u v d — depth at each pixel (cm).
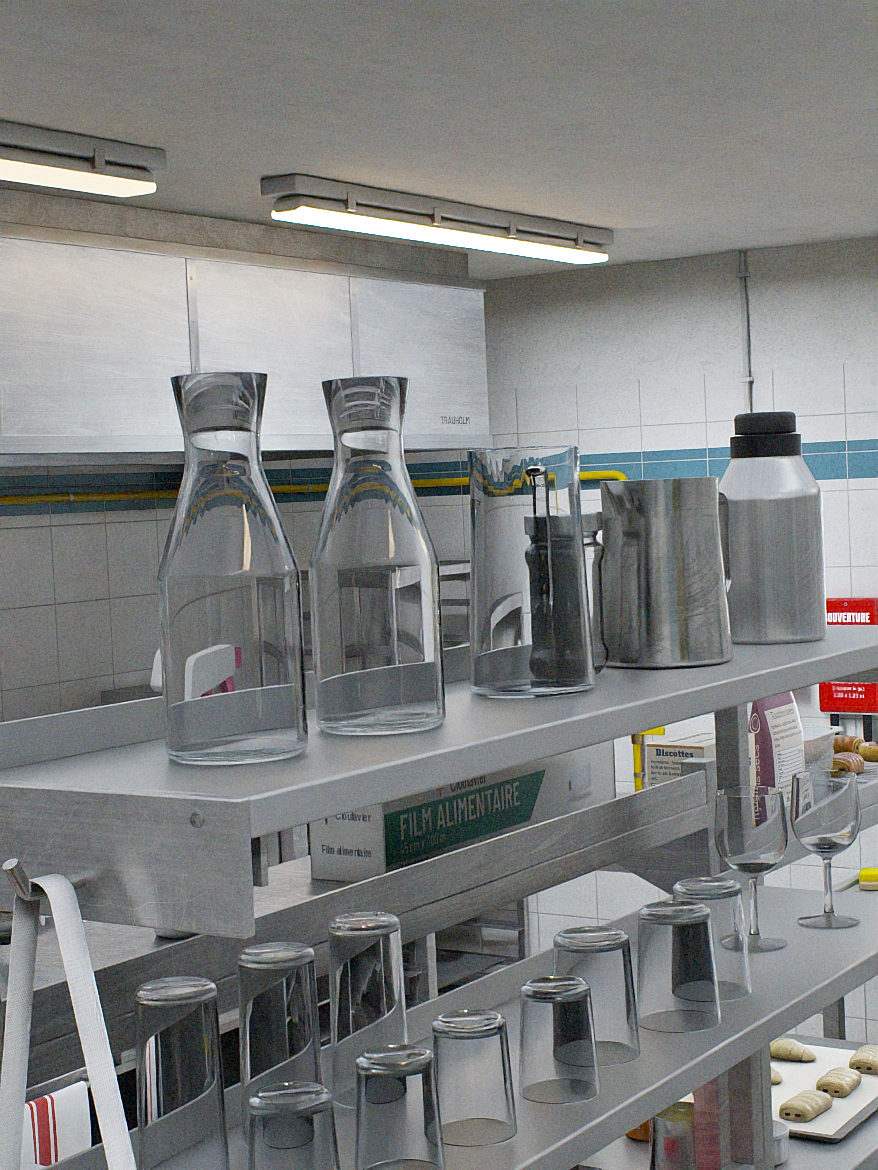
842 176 398.6
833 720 513.6
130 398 390.7
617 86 297.9
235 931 110.8
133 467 523.1
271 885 196.2
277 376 430.2
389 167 363.1
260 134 324.4
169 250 400.0
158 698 139.6
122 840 115.1
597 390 549.7
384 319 464.5
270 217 421.2
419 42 262.8
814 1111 285.9
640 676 169.2
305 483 585.9
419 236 405.2
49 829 118.4
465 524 576.9
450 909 187.3
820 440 514.1
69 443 375.4
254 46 260.9
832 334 510.4
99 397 383.3
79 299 378.9
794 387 517.1
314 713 151.6
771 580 194.7
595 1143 143.9
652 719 152.1
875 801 275.3
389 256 471.7
